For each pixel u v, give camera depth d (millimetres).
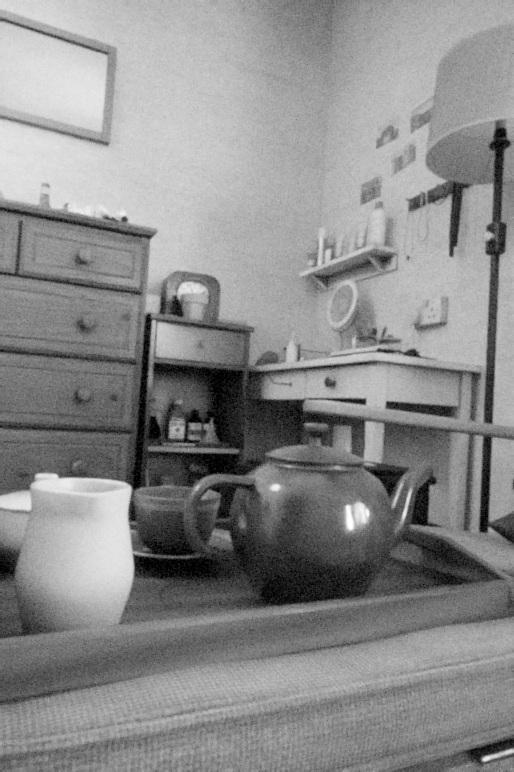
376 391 1529
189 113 2326
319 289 2541
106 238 1722
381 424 1535
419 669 367
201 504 530
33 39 2055
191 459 2279
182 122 2312
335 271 2376
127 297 1745
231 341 2072
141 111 2239
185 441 2269
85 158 2144
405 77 2114
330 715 331
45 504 348
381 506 446
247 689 323
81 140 2138
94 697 303
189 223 2319
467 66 1320
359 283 2284
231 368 2071
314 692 327
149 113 2253
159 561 507
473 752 394
